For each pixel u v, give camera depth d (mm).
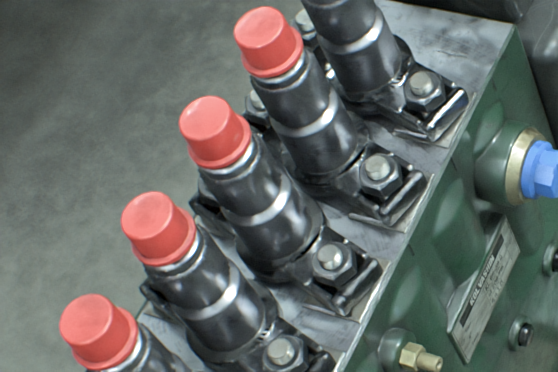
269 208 449
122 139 1879
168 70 1925
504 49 504
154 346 409
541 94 546
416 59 511
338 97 469
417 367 472
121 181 1841
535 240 563
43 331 1744
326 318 463
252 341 453
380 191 466
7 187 1882
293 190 456
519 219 544
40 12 2045
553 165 500
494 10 523
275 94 446
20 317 1764
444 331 504
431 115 484
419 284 478
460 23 515
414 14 522
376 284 464
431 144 489
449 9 534
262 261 468
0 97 1973
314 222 471
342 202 485
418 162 487
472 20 515
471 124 494
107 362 396
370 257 460
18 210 1856
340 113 469
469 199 504
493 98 506
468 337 522
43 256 1806
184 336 472
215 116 419
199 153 423
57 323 1746
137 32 1976
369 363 464
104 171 1857
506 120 512
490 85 501
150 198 409
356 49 477
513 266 559
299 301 469
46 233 1825
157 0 2000
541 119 551
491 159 502
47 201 1853
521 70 522
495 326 549
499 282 537
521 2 523
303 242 467
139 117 1892
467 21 515
